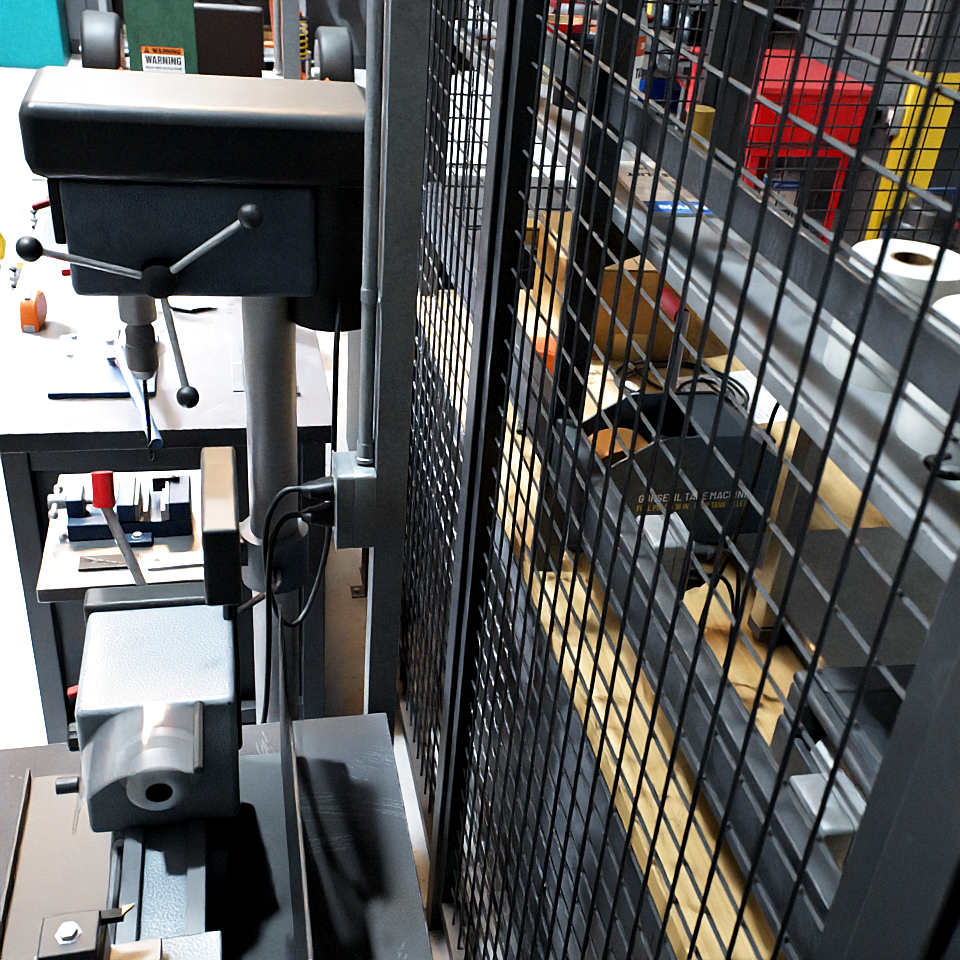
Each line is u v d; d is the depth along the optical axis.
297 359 2.281
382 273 1.266
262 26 5.404
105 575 1.561
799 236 0.901
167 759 1.096
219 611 1.228
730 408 1.796
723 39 2.532
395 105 1.172
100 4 7.562
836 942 0.696
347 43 6.597
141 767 1.089
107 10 8.019
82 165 1.304
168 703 1.105
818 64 5.305
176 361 1.426
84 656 1.154
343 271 1.469
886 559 1.688
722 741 0.885
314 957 1.198
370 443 1.394
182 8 2.766
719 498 1.733
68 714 2.348
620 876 1.126
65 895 1.236
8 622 2.870
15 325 2.303
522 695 1.505
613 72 1.052
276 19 2.751
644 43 1.596
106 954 0.976
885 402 0.972
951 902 0.575
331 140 1.345
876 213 5.101
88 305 2.417
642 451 1.656
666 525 0.964
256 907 1.239
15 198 5.537
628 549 1.289
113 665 1.142
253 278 1.440
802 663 1.552
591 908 1.225
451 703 1.890
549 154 7.071
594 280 1.448
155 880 1.132
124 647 1.167
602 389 1.113
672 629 0.962
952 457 0.881
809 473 1.432
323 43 6.567
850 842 0.959
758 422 2.161
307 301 1.493
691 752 0.944
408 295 1.286
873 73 5.104
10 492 2.033
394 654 1.566
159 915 1.099
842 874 0.684
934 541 0.789
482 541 1.683
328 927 1.229
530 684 1.443
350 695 2.736
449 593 2.587
